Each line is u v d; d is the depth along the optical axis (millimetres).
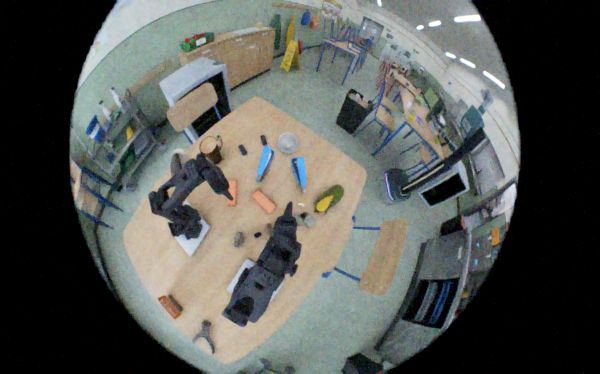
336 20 3806
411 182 1027
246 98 1861
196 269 272
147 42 516
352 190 544
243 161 533
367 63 4425
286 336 463
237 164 521
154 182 954
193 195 414
